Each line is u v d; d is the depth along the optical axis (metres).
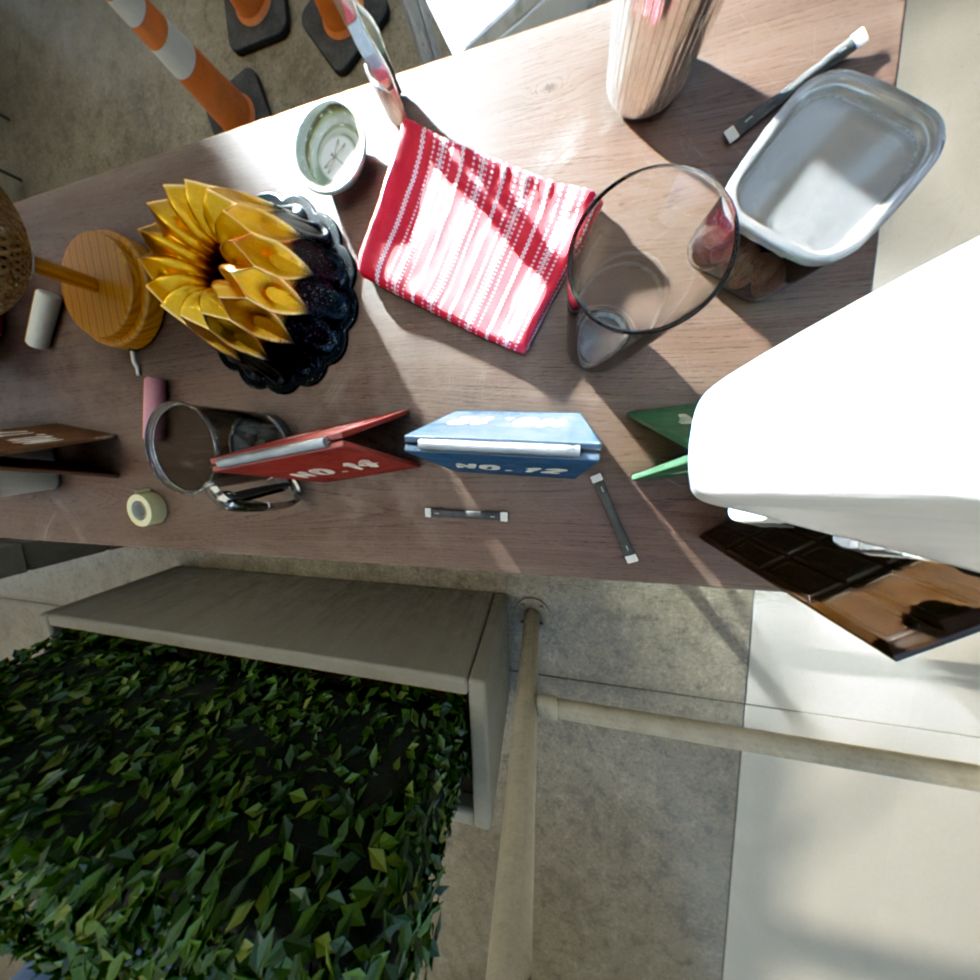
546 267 0.288
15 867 0.496
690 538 0.304
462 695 0.755
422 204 0.309
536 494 0.333
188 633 0.920
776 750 0.592
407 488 0.368
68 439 0.428
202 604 1.089
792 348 0.065
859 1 0.229
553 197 0.278
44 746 0.676
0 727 0.689
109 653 0.933
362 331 0.354
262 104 1.052
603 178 0.281
